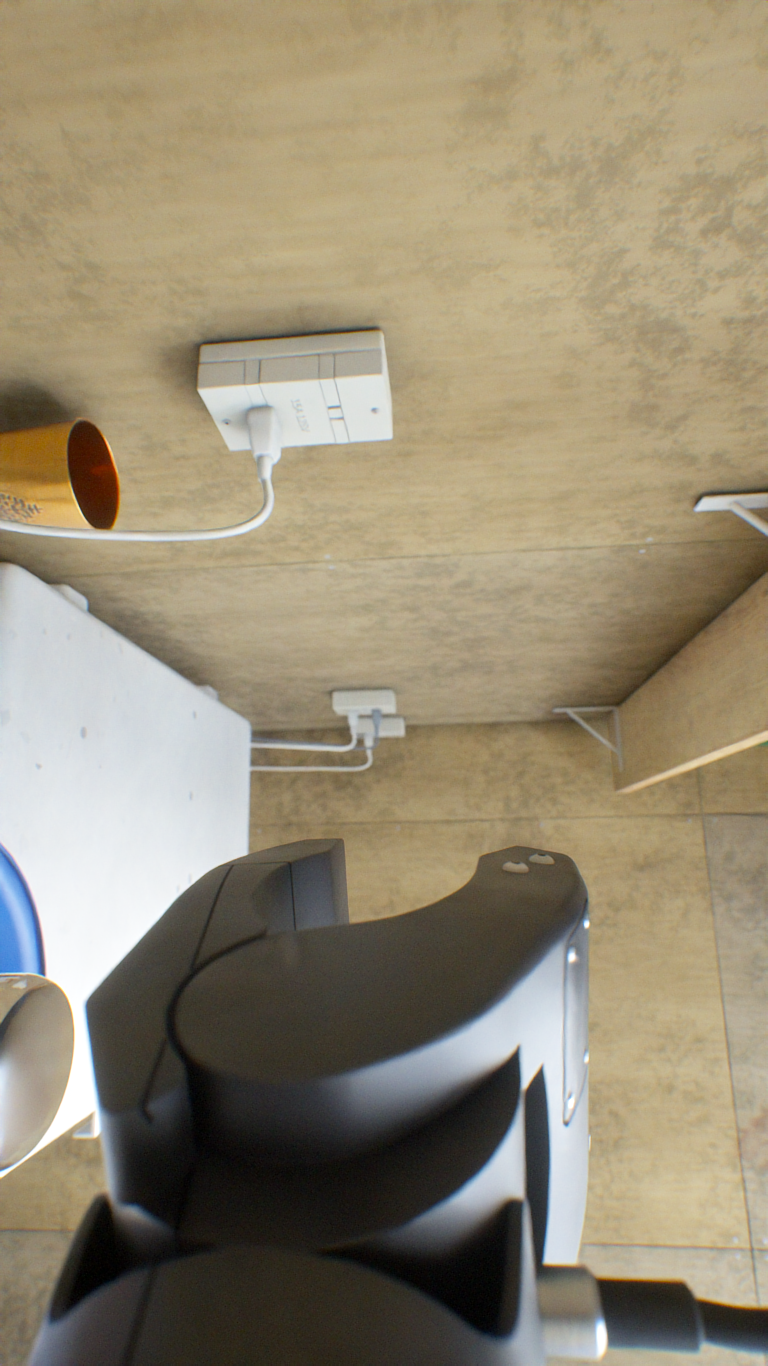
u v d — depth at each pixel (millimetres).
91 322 435
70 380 487
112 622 980
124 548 750
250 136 325
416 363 478
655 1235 1500
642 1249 1496
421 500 662
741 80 307
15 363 470
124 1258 93
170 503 658
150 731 856
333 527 713
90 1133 727
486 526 717
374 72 300
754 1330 104
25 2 275
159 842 871
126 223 368
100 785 727
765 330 452
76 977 666
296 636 1058
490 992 107
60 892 644
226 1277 73
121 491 635
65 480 467
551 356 473
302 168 341
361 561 796
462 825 1720
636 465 608
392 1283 75
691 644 1096
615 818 1691
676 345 464
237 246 383
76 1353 71
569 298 423
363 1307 71
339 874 199
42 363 470
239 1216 85
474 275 405
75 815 676
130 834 792
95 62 295
